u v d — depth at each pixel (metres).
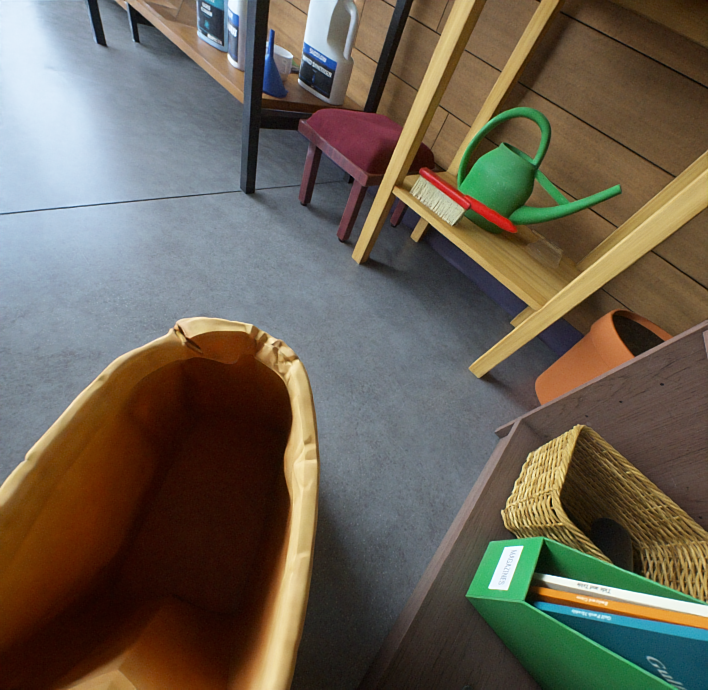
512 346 0.718
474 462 0.655
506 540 0.443
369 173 0.789
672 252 0.756
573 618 0.306
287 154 1.235
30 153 0.745
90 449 0.219
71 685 0.159
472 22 0.541
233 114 1.282
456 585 0.418
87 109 0.938
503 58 0.821
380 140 0.812
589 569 0.362
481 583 0.410
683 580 0.459
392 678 0.339
